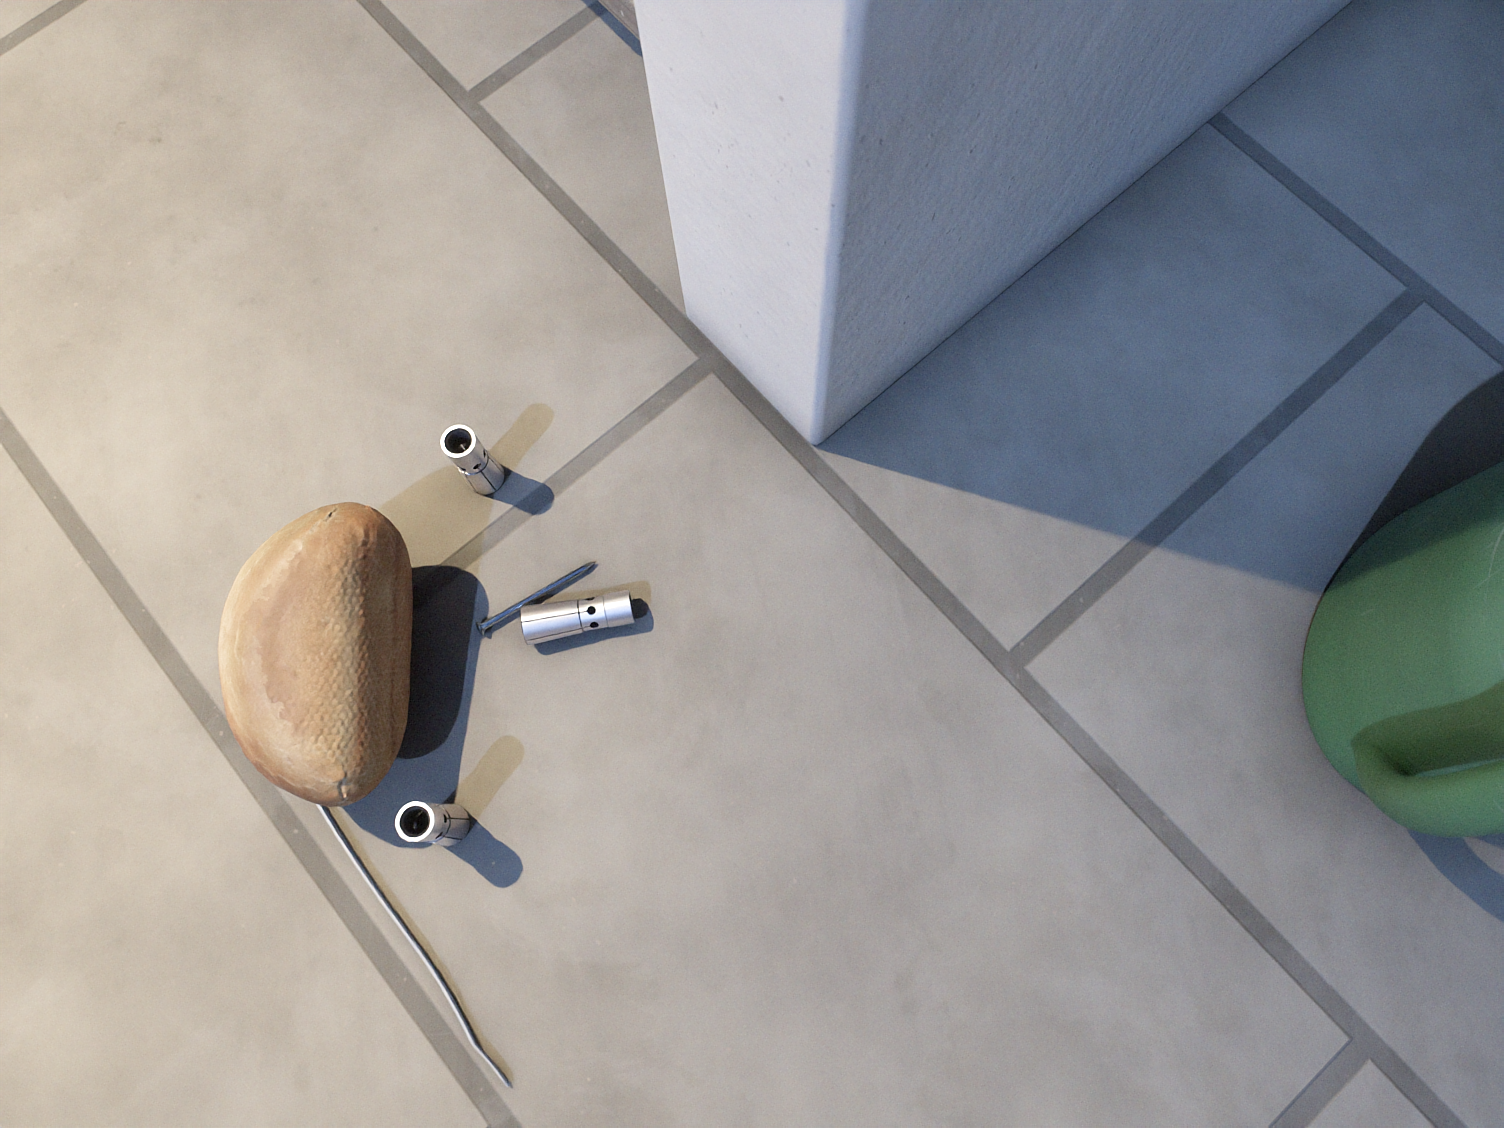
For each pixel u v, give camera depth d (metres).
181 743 0.618
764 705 0.615
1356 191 0.699
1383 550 0.578
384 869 0.595
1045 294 0.684
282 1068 0.568
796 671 0.620
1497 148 0.705
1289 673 0.612
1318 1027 0.559
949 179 0.469
